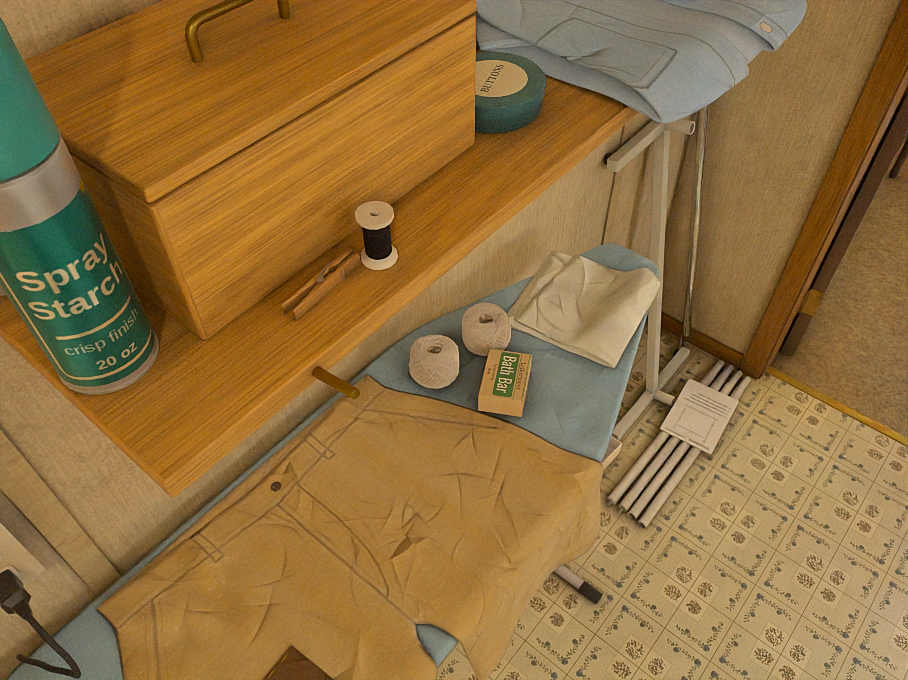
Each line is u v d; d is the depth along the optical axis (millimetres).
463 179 634
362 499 967
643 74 696
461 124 634
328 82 494
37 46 570
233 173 464
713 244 2023
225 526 942
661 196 1701
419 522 945
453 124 625
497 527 937
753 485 1969
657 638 1713
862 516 1908
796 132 1687
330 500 966
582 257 1261
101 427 479
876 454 2027
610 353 1109
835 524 1894
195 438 465
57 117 470
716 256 2040
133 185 426
